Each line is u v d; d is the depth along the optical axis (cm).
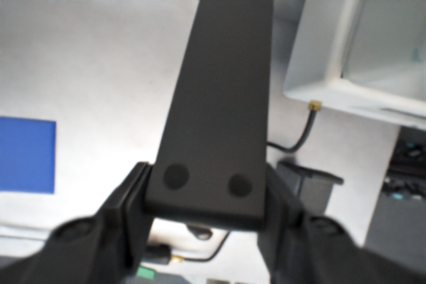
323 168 46.2
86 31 38.4
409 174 56.7
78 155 41.2
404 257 158.7
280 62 42.2
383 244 155.7
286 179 38.9
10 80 38.4
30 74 38.6
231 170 8.4
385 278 5.2
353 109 26.8
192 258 44.0
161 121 41.7
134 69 40.0
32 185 40.9
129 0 38.3
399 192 79.6
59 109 39.8
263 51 11.1
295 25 41.5
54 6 37.4
